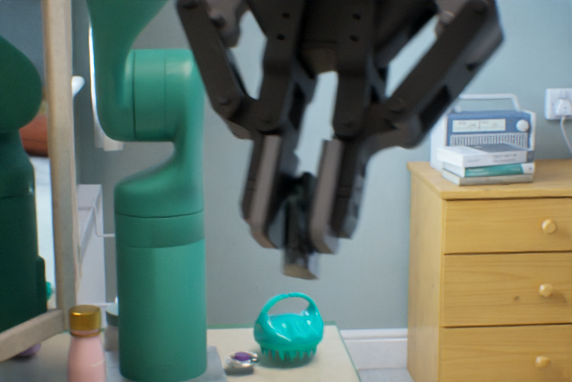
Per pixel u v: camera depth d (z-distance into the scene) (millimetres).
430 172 3064
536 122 3269
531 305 2913
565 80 3251
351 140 405
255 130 418
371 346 3348
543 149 3287
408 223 3296
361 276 3316
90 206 2469
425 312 3084
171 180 1088
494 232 2863
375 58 419
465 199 2848
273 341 1226
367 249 3301
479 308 2902
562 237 2883
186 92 1072
